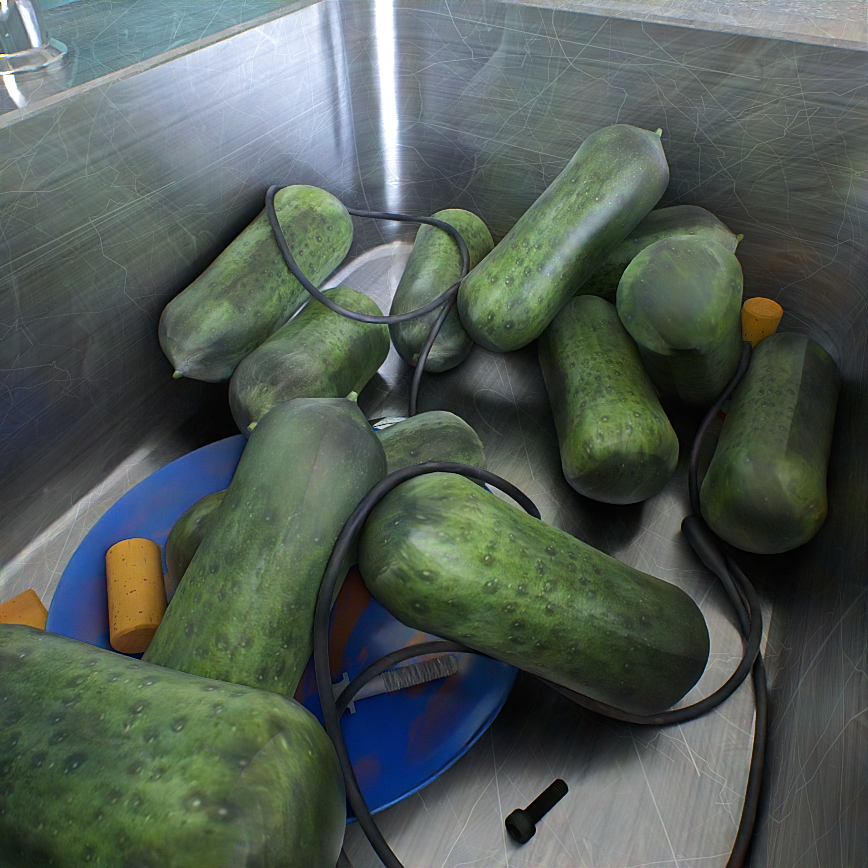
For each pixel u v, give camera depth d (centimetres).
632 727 28.1
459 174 50.5
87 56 33.3
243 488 23.7
